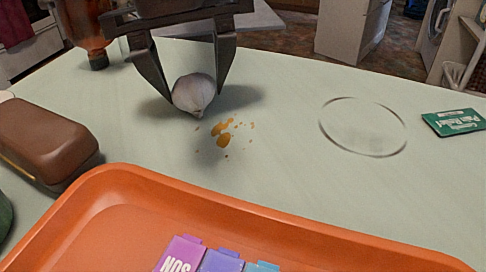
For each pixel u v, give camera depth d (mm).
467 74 1134
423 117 304
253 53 441
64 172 218
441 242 191
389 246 172
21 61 1927
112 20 245
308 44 2221
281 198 233
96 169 231
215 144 285
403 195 228
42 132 233
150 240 200
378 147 275
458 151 266
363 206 223
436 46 1726
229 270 159
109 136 297
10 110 263
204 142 287
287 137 290
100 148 283
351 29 1811
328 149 276
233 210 203
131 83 382
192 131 301
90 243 196
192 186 218
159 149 281
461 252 183
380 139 284
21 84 401
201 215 212
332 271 179
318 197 232
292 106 331
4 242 196
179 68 409
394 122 305
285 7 2907
